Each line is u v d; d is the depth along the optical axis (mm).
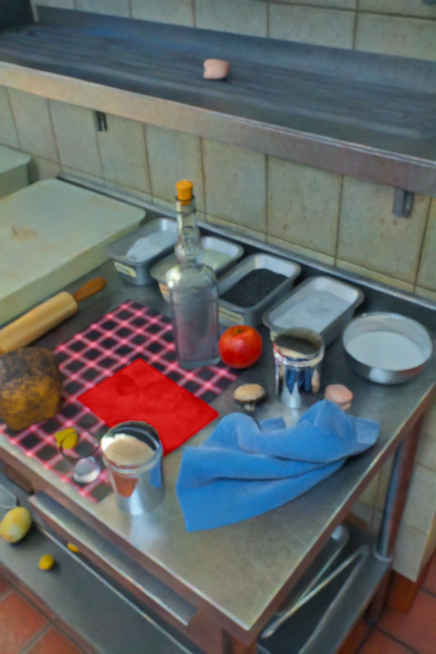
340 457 782
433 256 1007
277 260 1136
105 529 789
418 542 1394
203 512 784
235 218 1244
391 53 886
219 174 1212
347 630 1246
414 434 1123
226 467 789
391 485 1228
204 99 851
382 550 1350
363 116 766
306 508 786
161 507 796
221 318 1078
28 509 1505
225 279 1093
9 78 1053
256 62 986
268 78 896
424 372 977
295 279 1169
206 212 1288
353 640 1526
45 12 1277
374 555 1373
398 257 1050
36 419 907
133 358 1027
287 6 950
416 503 1333
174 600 762
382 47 890
